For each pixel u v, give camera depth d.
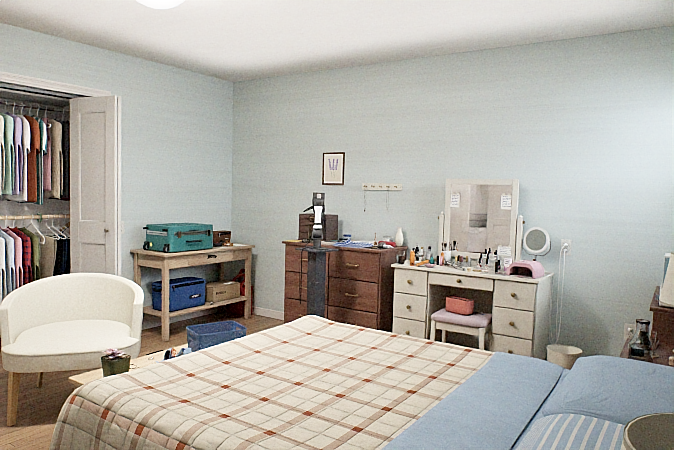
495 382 2.016
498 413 1.729
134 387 1.839
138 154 4.631
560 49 3.726
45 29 3.785
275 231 5.286
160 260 4.420
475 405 1.790
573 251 3.732
